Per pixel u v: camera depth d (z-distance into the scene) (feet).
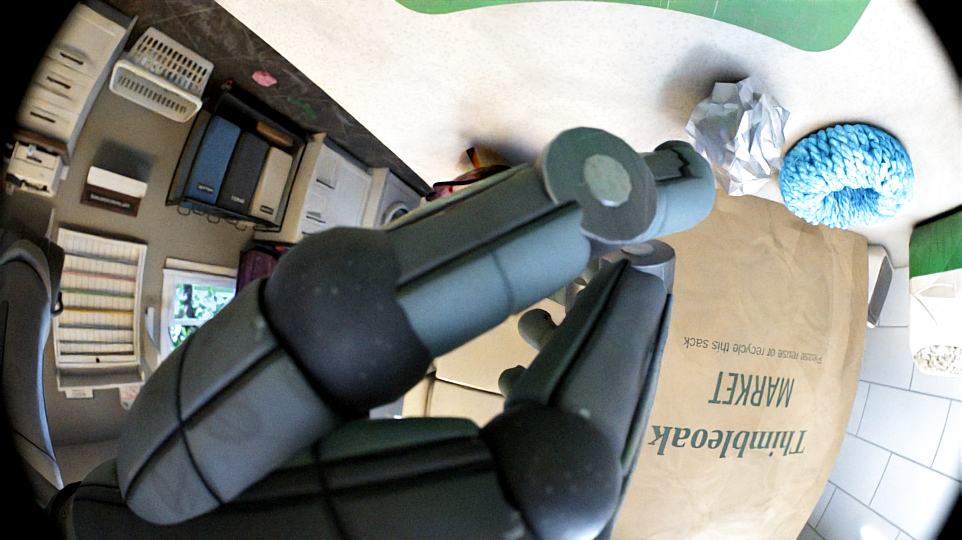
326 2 0.255
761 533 0.450
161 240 3.722
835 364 0.453
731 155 0.293
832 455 0.412
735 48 0.226
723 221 0.592
